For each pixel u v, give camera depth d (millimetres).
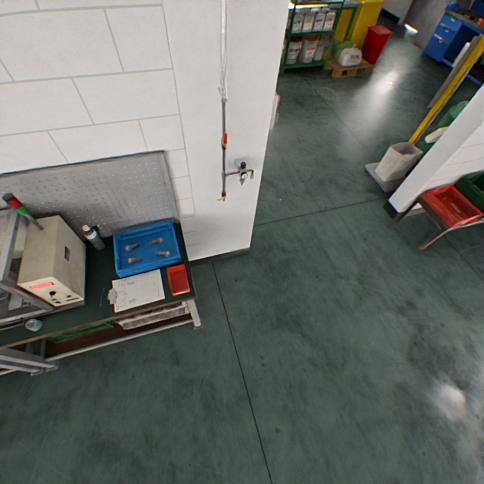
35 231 1352
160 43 979
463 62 2481
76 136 1180
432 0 5814
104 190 1438
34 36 868
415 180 2586
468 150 2212
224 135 1237
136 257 1677
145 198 1576
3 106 1009
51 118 1090
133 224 1743
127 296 1539
